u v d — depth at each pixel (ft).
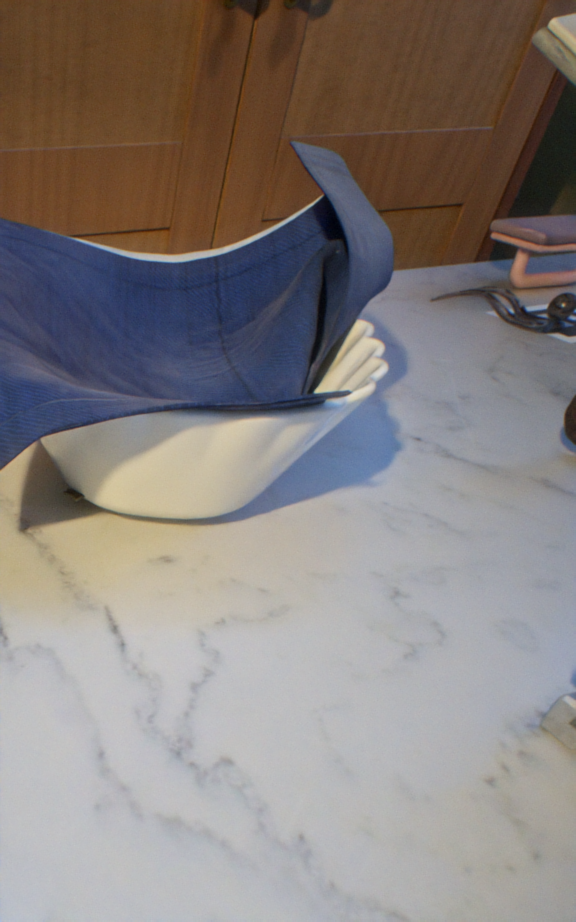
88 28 1.917
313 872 0.690
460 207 2.672
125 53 1.984
